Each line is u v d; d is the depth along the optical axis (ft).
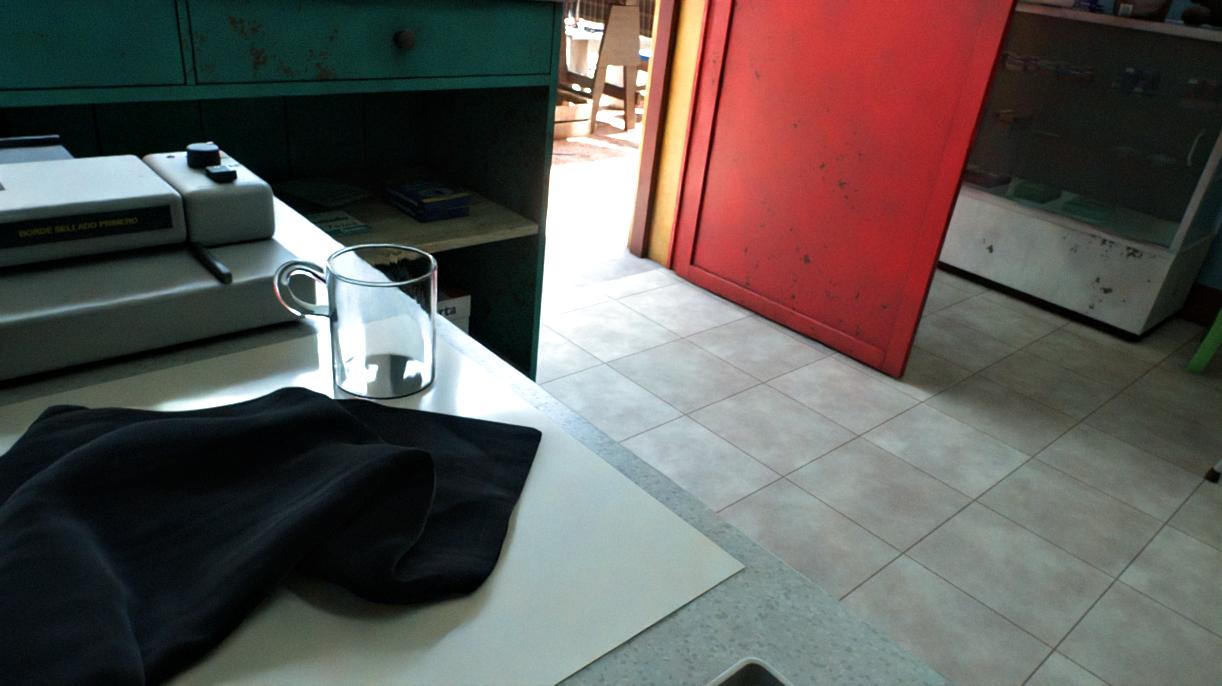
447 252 6.608
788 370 7.488
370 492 1.262
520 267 5.900
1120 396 7.763
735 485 5.831
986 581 5.215
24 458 1.338
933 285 9.863
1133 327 8.852
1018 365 8.125
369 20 4.266
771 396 7.027
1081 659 4.708
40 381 1.623
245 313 1.835
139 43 3.632
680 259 9.085
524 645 1.170
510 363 6.230
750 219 8.318
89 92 3.582
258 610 1.173
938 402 7.261
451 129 6.145
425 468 1.342
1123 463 6.684
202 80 3.859
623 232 10.314
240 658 1.098
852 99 7.210
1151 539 5.805
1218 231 9.285
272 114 5.658
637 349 7.529
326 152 6.023
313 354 1.828
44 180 1.814
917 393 7.368
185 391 1.644
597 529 1.410
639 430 6.328
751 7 7.705
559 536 1.383
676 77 8.663
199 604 1.130
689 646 1.204
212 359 1.763
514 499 1.433
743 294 8.572
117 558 1.186
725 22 7.904
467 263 6.422
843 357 7.852
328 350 1.851
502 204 5.882
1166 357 8.706
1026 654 4.695
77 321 1.613
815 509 5.685
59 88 3.522
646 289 8.792
